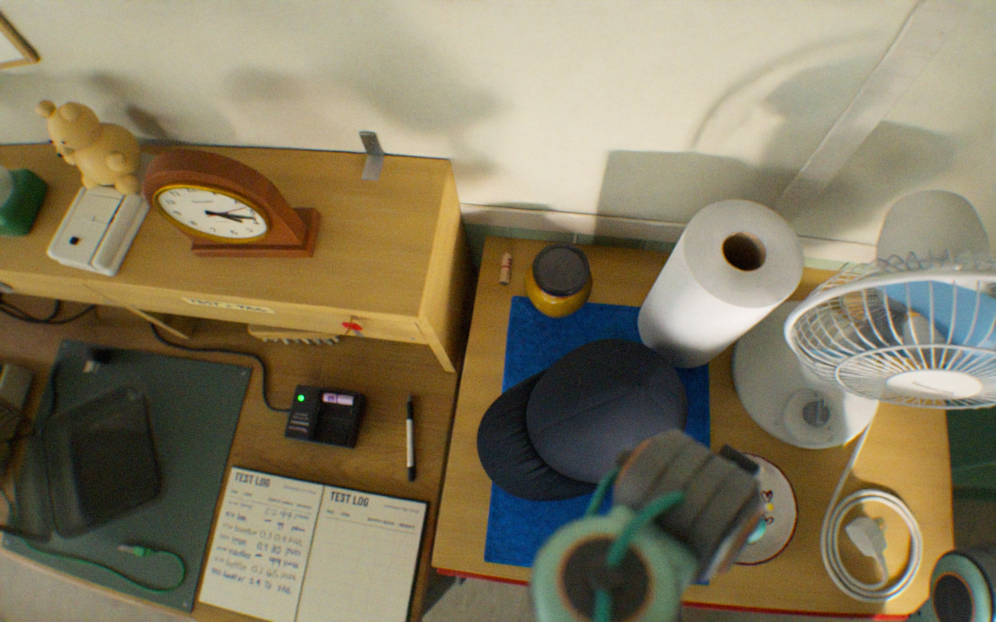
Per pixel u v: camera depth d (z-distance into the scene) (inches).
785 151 21.24
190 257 24.12
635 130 21.59
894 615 23.71
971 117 17.21
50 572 30.29
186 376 34.45
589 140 22.60
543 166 24.80
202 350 34.96
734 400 27.34
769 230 20.55
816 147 20.65
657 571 9.32
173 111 24.11
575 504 25.89
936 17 13.71
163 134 26.04
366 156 25.49
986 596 14.15
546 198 27.33
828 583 23.86
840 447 26.10
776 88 18.19
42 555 30.58
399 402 33.11
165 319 32.73
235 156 26.06
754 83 18.17
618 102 20.23
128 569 30.15
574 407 22.64
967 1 12.78
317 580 29.26
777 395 26.29
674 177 24.16
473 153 24.59
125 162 23.05
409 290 22.82
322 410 32.58
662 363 23.97
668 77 18.64
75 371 35.08
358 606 28.67
